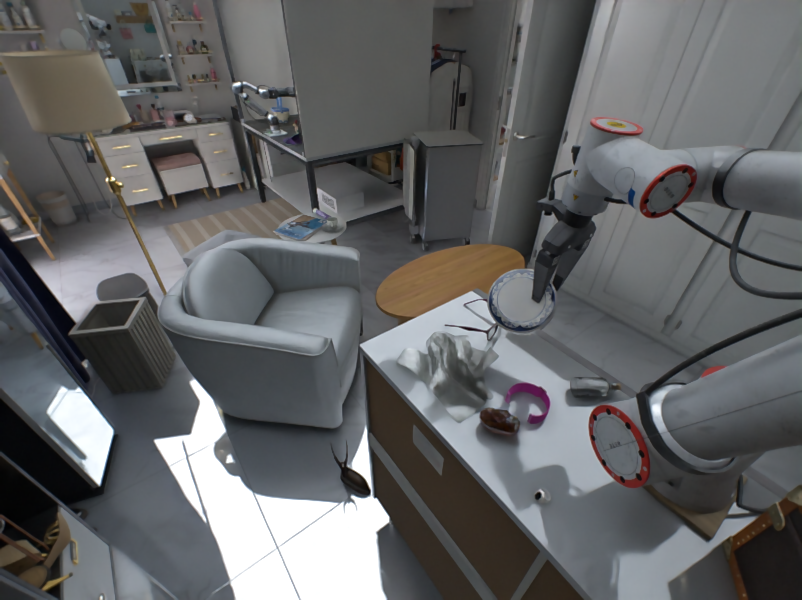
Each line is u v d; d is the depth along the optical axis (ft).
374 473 4.313
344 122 8.971
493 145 11.753
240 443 5.878
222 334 4.701
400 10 8.469
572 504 2.094
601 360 7.380
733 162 1.630
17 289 5.513
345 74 8.428
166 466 5.568
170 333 4.837
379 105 9.307
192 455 5.710
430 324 3.295
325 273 6.644
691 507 2.032
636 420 1.674
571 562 1.872
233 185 14.574
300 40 7.552
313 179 9.269
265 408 5.676
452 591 3.543
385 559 4.651
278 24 11.065
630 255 7.580
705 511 2.026
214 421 6.187
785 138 5.312
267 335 4.728
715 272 6.517
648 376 7.065
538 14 6.547
